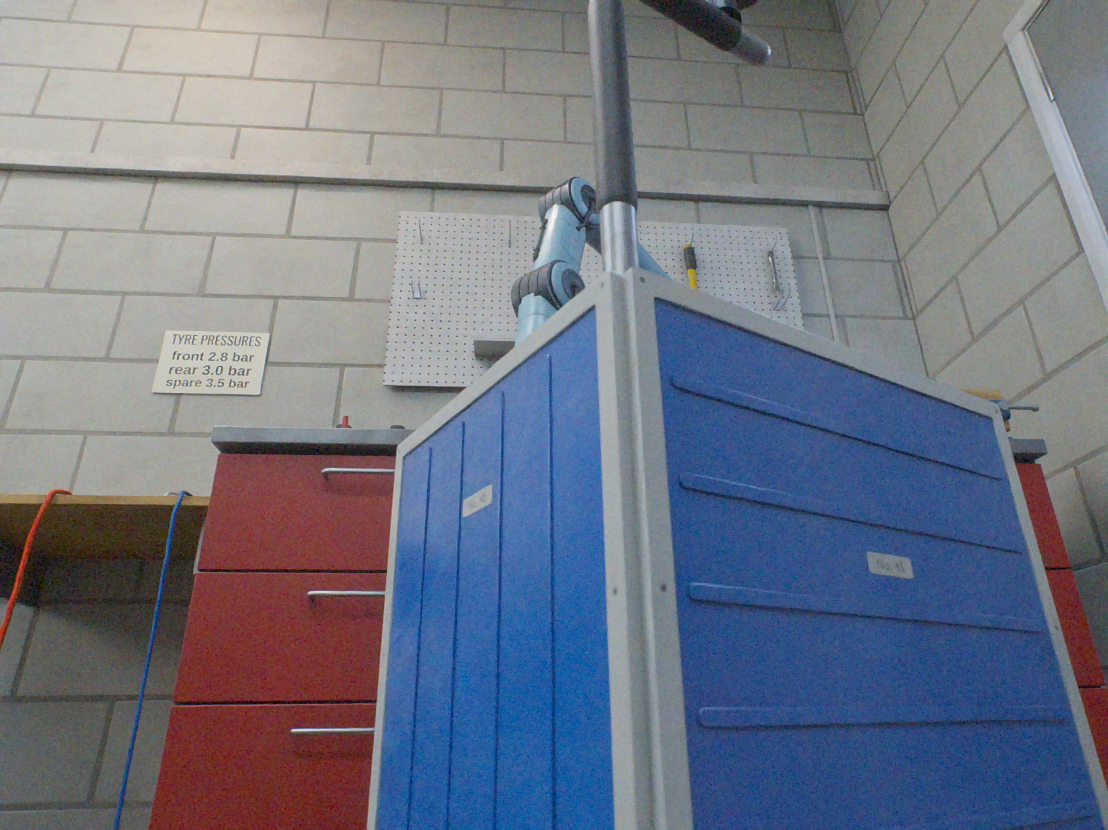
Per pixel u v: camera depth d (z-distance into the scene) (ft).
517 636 1.973
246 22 9.060
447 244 7.864
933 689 2.022
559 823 1.645
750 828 1.532
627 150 2.204
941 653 2.099
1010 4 6.633
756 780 1.585
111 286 7.381
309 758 4.026
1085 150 5.738
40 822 5.471
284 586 4.392
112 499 4.893
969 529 2.420
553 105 8.952
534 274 4.442
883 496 2.220
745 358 2.094
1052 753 2.219
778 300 7.962
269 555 4.459
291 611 4.337
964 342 7.223
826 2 10.256
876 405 2.380
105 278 7.411
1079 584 5.696
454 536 2.425
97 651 5.986
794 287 8.054
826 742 1.735
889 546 2.147
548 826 1.661
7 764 5.606
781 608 1.807
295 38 9.025
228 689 4.131
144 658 5.998
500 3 9.622
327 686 4.187
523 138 8.688
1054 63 6.085
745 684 1.665
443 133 8.605
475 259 7.817
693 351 1.982
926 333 7.887
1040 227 6.209
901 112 8.463
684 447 1.833
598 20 2.434
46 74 8.436
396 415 7.091
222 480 4.622
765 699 1.681
